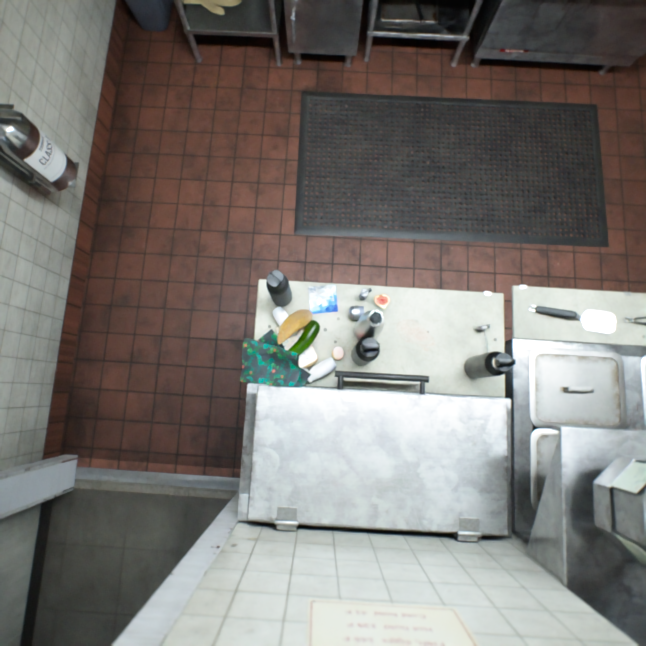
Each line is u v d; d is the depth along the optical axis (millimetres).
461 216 2516
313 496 1310
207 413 2342
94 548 2228
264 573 1003
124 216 2534
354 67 2695
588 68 2689
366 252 2491
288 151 2599
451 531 1292
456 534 1313
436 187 2547
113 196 2555
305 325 1457
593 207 2524
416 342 1500
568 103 2645
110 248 2501
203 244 2503
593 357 1488
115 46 2638
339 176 2561
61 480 2164
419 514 1300
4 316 1849
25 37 1873
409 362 1489
